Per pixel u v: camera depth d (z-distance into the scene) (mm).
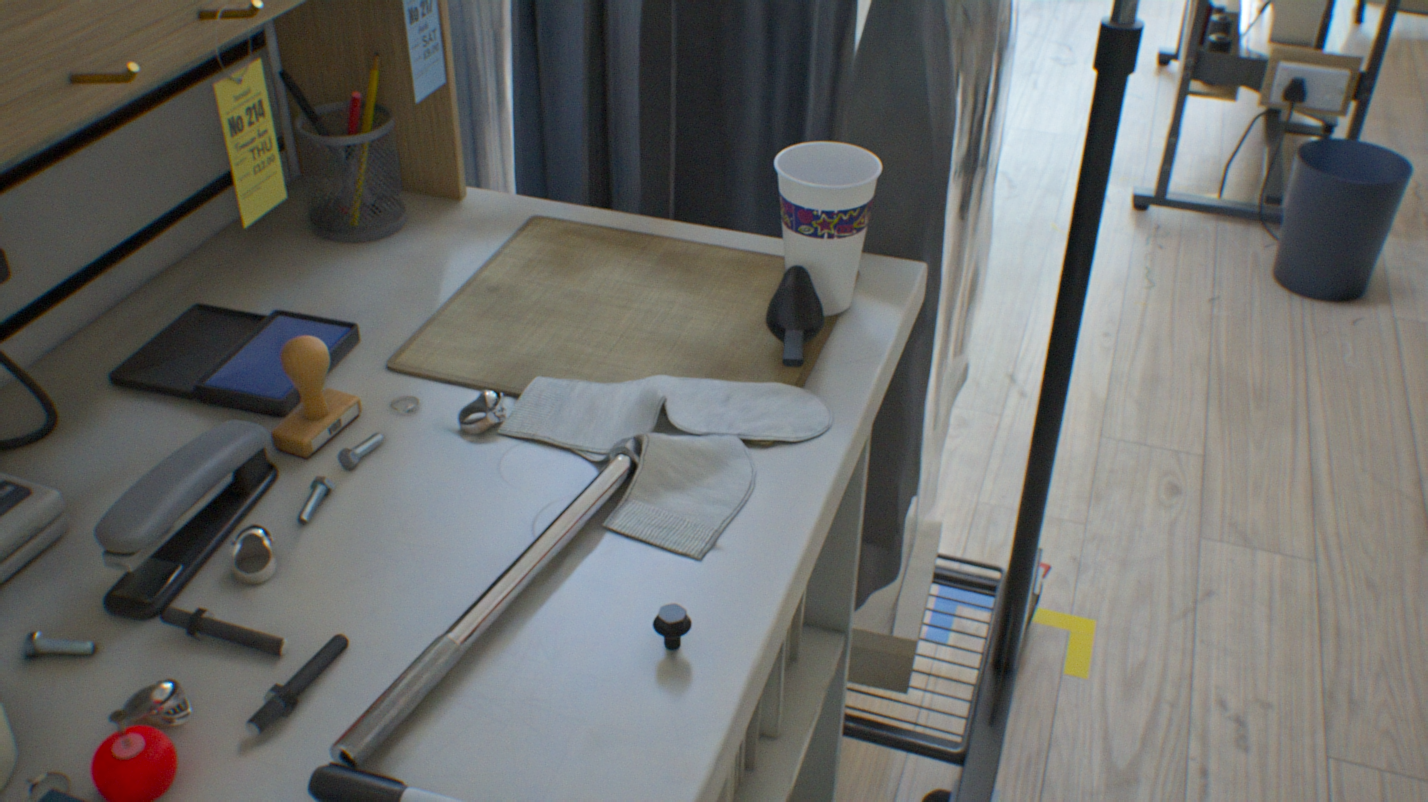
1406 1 4365
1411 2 4362
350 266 1124
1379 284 2971
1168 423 2518
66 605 784
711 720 719
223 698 727
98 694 728
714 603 794
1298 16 4196
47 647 746
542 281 1101
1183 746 1872
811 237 1016
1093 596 2123
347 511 859
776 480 892
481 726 713
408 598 794
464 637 741
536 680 741
